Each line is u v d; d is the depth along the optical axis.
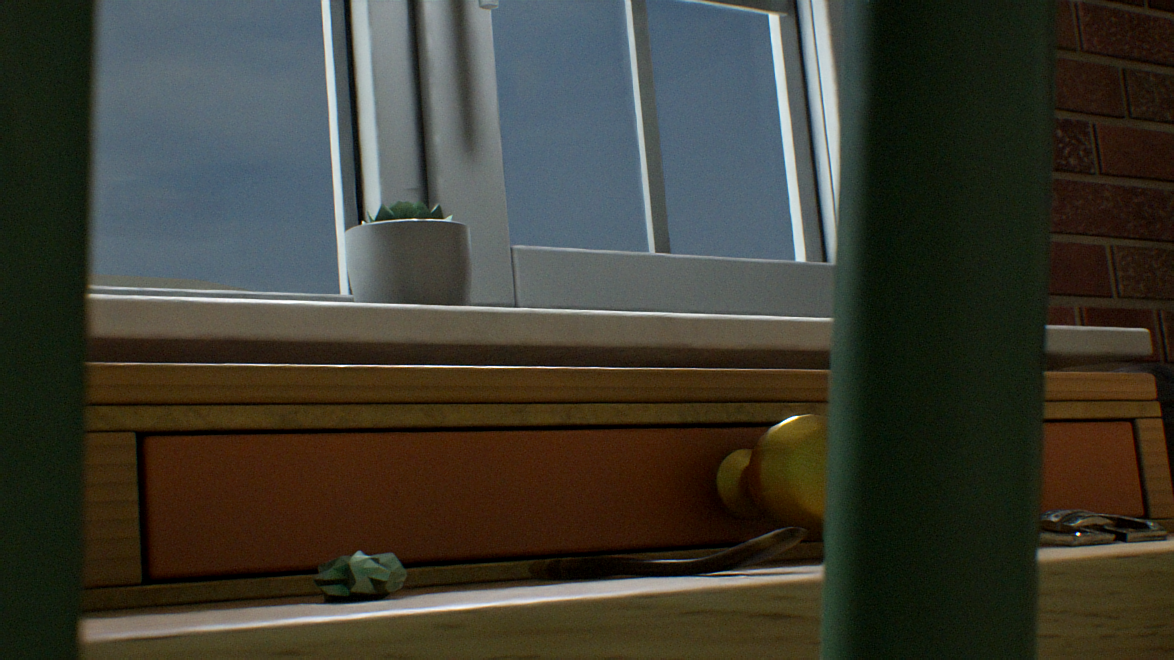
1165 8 1.878
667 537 0.404
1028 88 0.115
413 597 0.295
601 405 0.401
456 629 0.242
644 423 0.407
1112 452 0.499
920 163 0.115
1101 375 0.504
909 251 0.115
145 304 0.996
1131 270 1.755
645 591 0.266
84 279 0.077
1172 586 0.330
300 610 0.261
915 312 0.115
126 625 0.240
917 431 0.114
